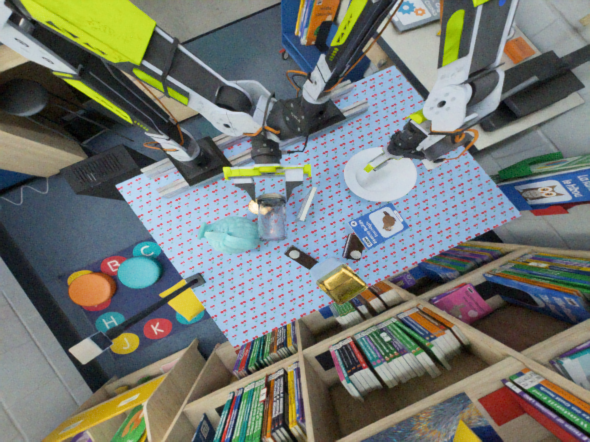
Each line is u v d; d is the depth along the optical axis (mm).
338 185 572
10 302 1096
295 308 549
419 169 575
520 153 841
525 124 603
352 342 775
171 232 562
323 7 1027
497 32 181
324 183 572
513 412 449
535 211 692
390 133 582
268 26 1390
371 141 580
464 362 680
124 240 1293
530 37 626
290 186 312
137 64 159
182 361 1061
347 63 342
